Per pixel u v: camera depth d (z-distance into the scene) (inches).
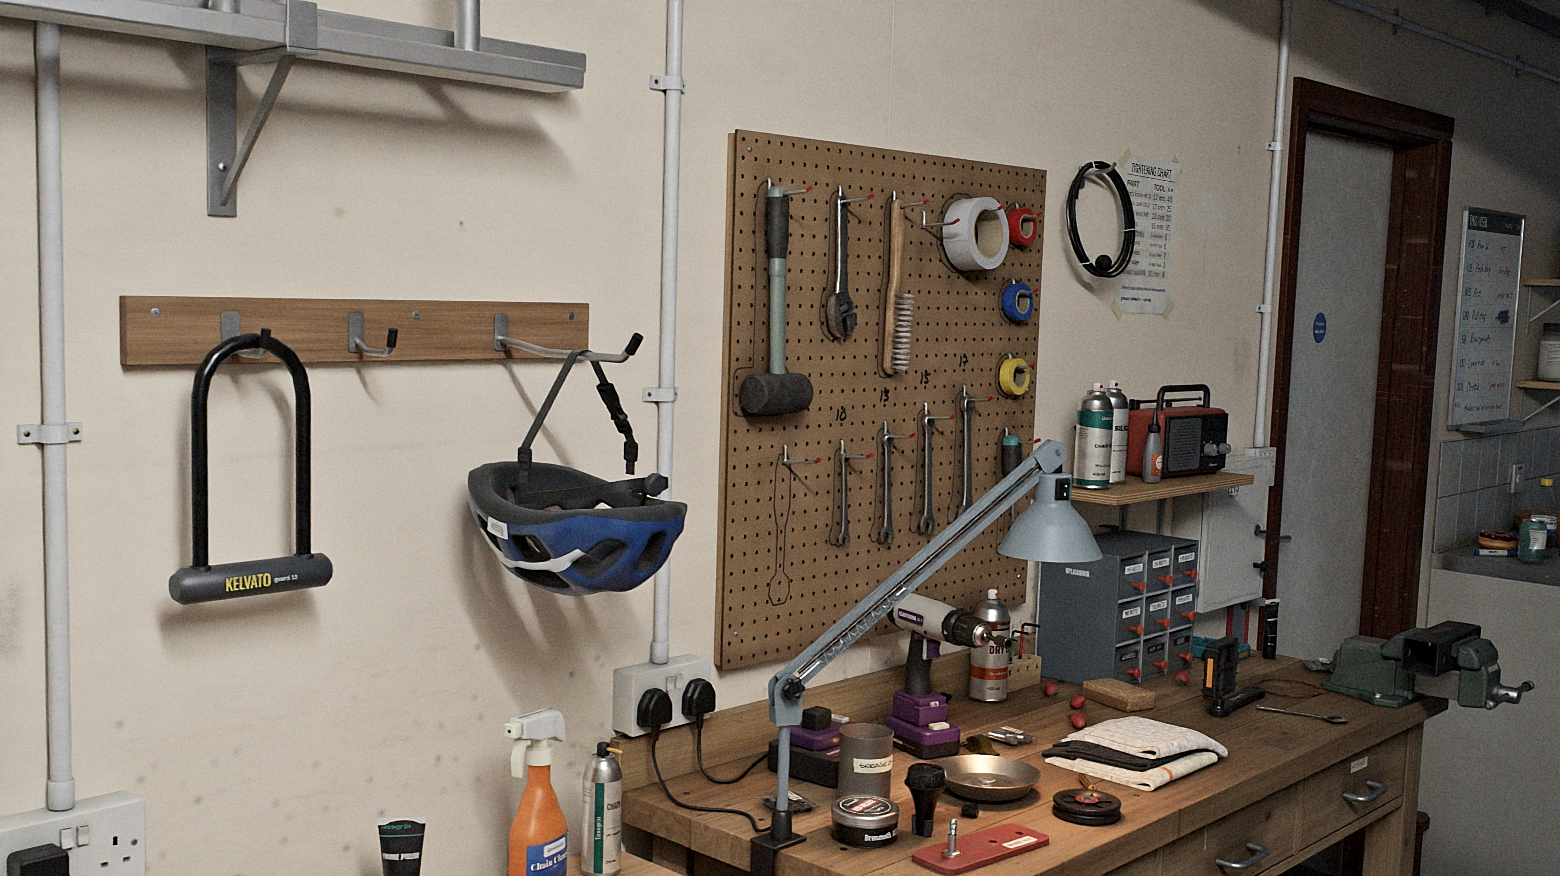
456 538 74.89
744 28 85.69
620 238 80.62
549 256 77.37
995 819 80.44
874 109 94.31
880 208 94.02
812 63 89.94
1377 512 164.30
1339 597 161.97
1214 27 123.40
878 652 99.63
